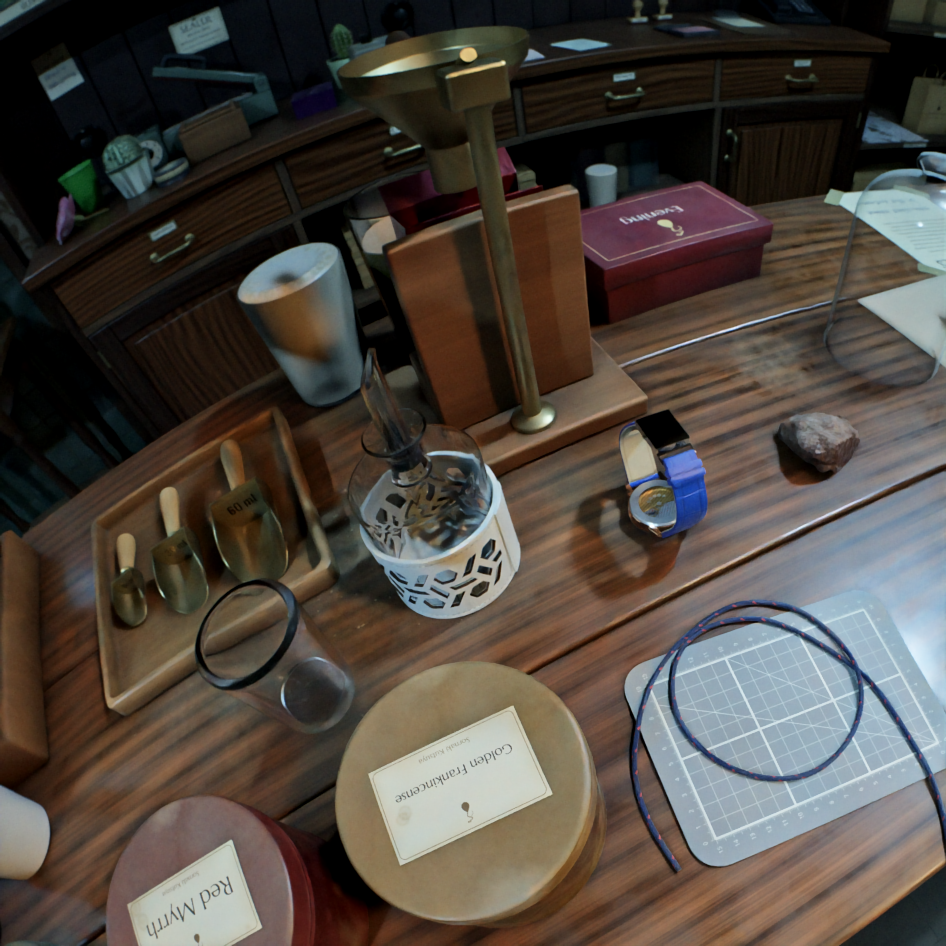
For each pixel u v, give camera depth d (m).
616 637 0.390
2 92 0.445
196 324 1.004
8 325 0.835
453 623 0.389
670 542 0.417
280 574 0.388
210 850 0.251
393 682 0.373
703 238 0.462
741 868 0.346
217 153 0.769
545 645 0.386
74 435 1.246
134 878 0.242
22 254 0.775
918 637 0.402
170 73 0.619
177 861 0.247
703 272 0.500
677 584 0.406
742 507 0.430
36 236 0.666
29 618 0.362
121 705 0.339
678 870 0.341
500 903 0.253
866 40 1.111
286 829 0.286
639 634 0.392
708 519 0.425
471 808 0.266
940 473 0.455
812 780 0.363
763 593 0.407
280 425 0.421
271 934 0.241
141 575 0.374
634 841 0.348
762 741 0.369
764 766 0.364
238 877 0.248
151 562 0.390
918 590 0.415
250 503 0.389
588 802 0.270
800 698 0.380
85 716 0.352
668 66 1.038
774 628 0.395
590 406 0.436
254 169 0.803
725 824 0.352
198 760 0.348
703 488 0.355
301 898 0.255
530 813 0.267
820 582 0.412
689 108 1.170
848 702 0.381
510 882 0.257
